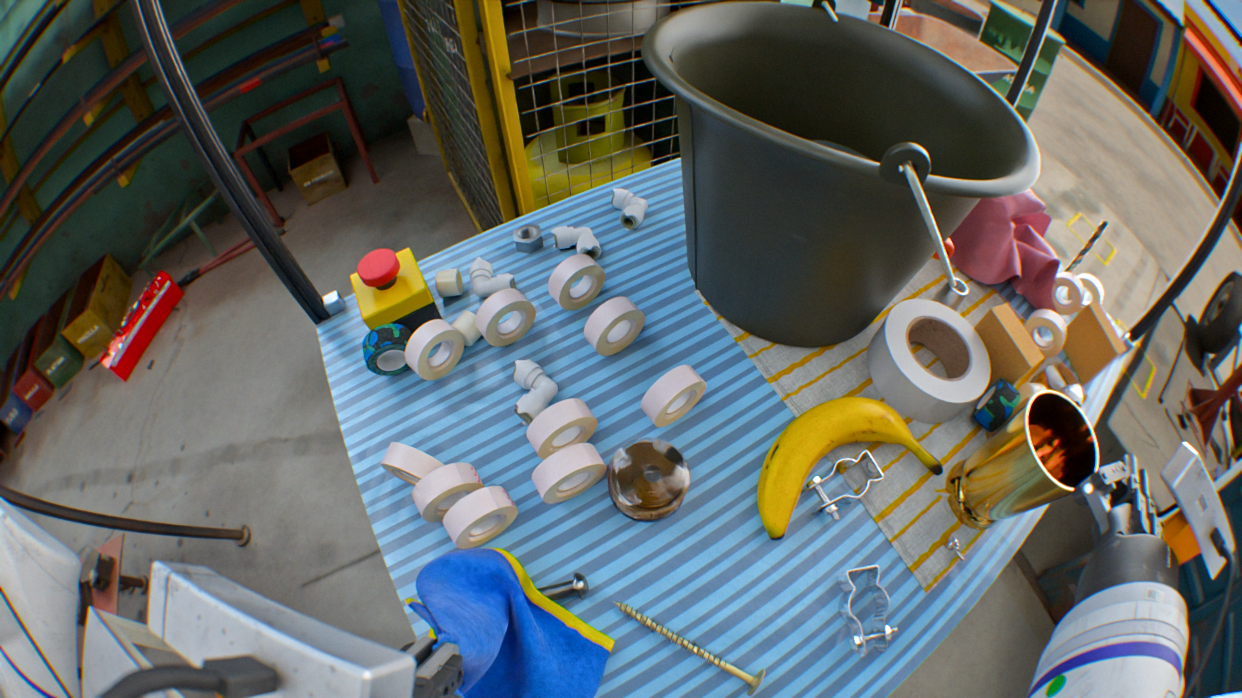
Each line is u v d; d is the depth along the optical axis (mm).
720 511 363
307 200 1801
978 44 1634
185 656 85
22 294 1142
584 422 363
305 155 1853
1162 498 1001
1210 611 313
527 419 390
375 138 2065
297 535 1078
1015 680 815
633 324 430
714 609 322
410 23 1160
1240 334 961
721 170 312
